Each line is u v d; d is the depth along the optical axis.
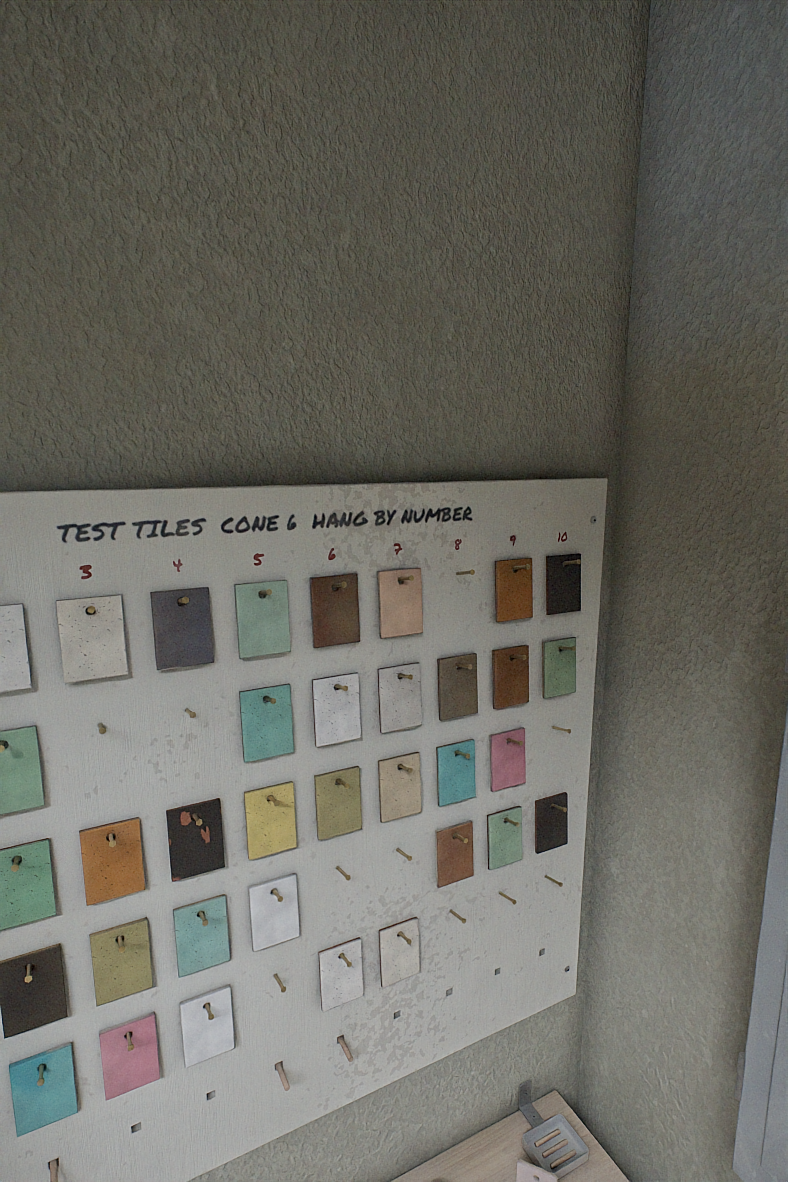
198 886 0.656
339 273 0.646
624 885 0.917
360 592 0.682
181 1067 0.682
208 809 0.640
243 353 0.618
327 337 0.652
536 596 0.790
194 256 0.585
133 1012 0.648
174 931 0.653
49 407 0.554
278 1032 0.729
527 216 0.731
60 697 0.567
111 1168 0.666
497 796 0.817
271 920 0.690
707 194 0.715
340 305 0.652
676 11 0.729
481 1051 0.930
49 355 0.548
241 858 0.672
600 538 0.821
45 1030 0.611
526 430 0.781
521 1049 0.968
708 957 0.803
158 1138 0.684
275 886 0.688
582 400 0.811
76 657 0.558
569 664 0.823
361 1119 0.849
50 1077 0.613
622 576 0.870
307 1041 0.750
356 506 0.663
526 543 0.770
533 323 0.759
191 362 0.599
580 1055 1.034
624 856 0.912
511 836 0.828
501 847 0.822
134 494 0.566
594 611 0.838
